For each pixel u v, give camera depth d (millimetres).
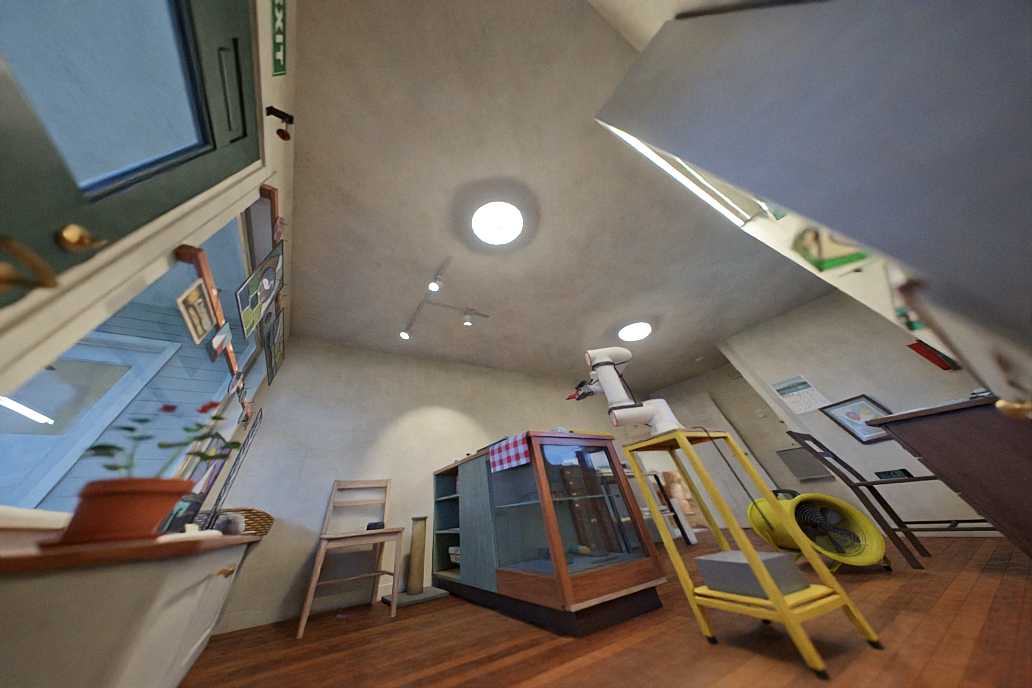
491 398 3282
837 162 394
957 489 1050
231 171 948
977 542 1728
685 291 2591
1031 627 787
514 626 1145
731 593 881
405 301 2386
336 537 1513
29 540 639
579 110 1338
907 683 623
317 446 2156
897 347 2364
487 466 1751
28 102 416
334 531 1874
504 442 1607
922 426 1147
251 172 1065
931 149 326
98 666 366
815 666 672
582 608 1032
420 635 1148
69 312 558
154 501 542
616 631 1012
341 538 1533
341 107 1254
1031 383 390
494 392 3367
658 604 1202
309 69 1142
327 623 1411
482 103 1284
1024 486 953
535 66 1192
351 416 2421
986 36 316
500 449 1613
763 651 798
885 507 1682
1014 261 264
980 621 843
